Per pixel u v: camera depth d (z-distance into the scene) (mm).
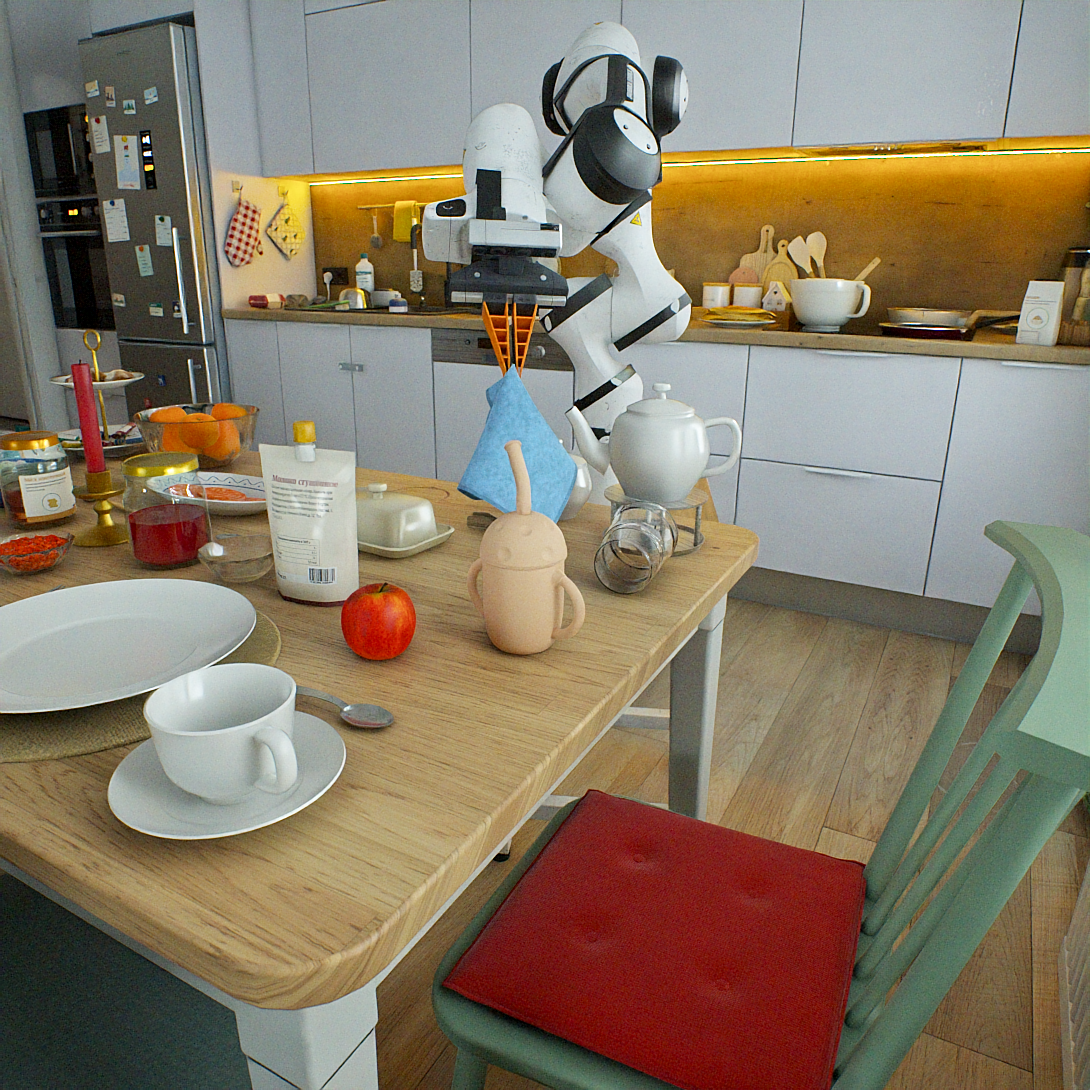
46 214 3922
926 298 2754
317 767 537
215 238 3457
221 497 1132
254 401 3611
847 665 2360
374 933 420
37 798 520
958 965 491
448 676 686
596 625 787
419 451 3248
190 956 417
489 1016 717
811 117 2506
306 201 3846
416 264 3619
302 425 783
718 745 1956
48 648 703
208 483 1212
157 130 3298
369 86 3213
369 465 3393
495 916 810
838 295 2522
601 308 1351
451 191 3499
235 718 554
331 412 3413
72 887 463
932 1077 1138
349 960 407
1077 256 2396
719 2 2537
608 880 842
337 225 3833
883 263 2787
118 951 769
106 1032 676
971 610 2474
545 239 782
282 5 3301
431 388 3136
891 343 2308
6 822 496
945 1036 1201
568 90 1017
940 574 2437
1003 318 2280
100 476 993
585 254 3291
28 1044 661
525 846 1606
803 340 2420
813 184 2822
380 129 3244
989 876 462
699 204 3025
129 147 3399
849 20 2384
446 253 870
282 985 398
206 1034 685
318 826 500
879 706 2135
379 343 3196
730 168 2938
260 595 850
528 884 840
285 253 3754
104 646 709
